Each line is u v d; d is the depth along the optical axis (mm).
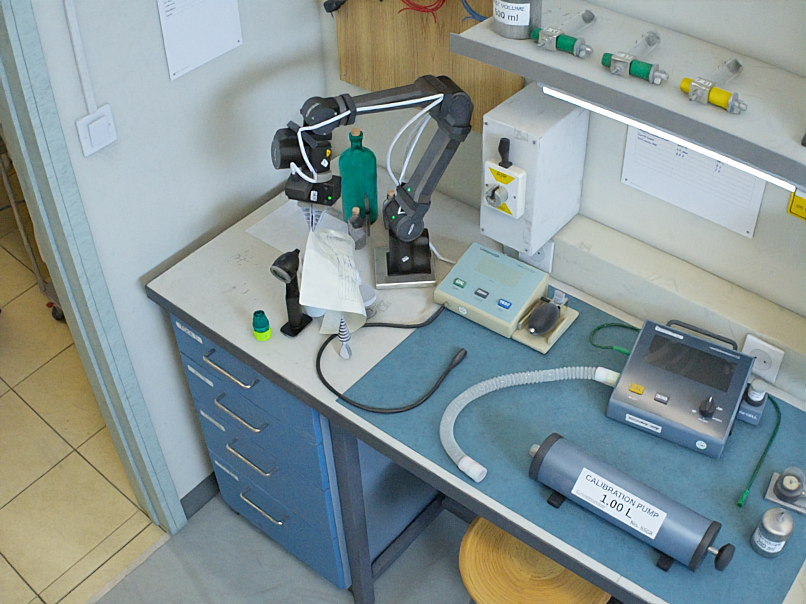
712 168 1634
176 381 2269
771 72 1413
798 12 1347
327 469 1913
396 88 1687
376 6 1960
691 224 1746
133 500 2599
